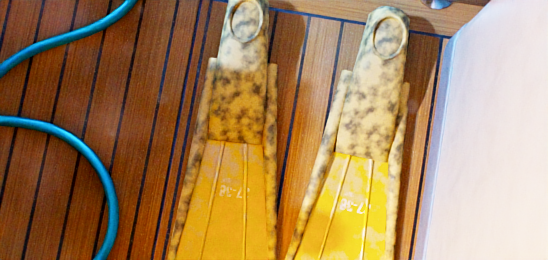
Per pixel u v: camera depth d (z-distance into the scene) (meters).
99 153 1.148
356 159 1.134
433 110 1.153
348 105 1.110
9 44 1.171
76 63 1.167
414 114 1.152
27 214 1.136
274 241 1.114
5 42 1.172
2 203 1.139
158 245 1.129
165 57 1.167
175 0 1.179
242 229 1.122
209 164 1.135
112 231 1.116
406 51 1.107
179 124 1.153
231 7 1.096
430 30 1.168
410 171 1.140
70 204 1.138
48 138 1.151
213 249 1.118
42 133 1.153
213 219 1.124
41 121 1.142
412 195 1.136
